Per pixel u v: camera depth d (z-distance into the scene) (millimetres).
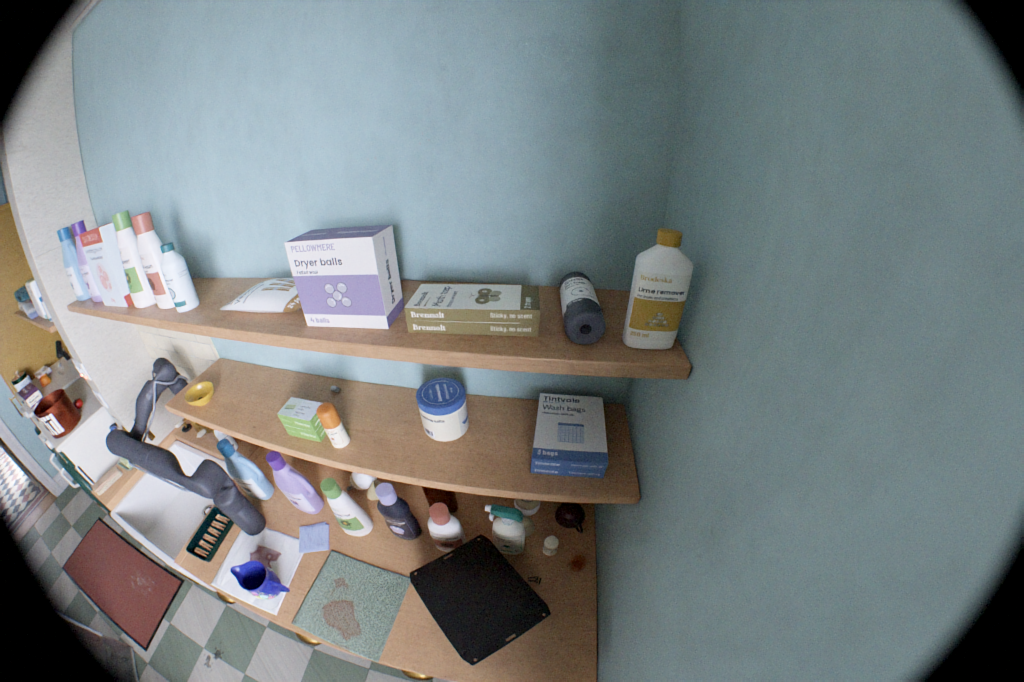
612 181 538
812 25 139
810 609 123
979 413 62
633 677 339
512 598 590
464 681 495
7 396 739
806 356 200
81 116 459
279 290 545
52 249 501
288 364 852
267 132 529
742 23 228
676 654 259
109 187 600
